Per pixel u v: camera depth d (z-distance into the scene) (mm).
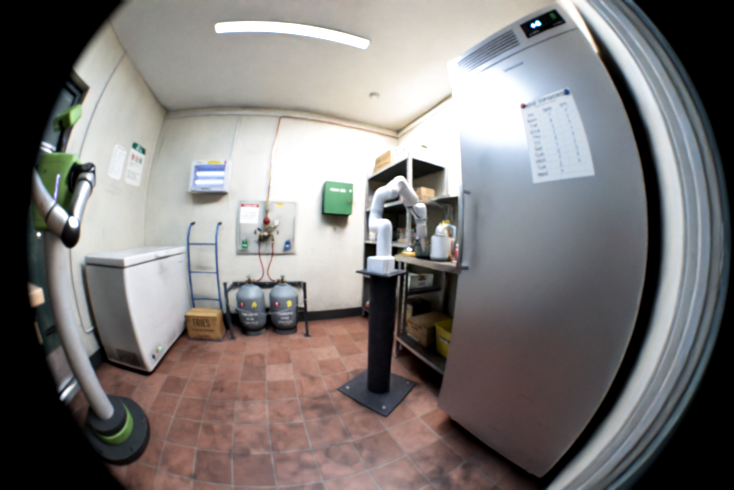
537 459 288
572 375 328
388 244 1098
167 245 1440
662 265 146
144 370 569
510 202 591
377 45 1092
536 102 435
